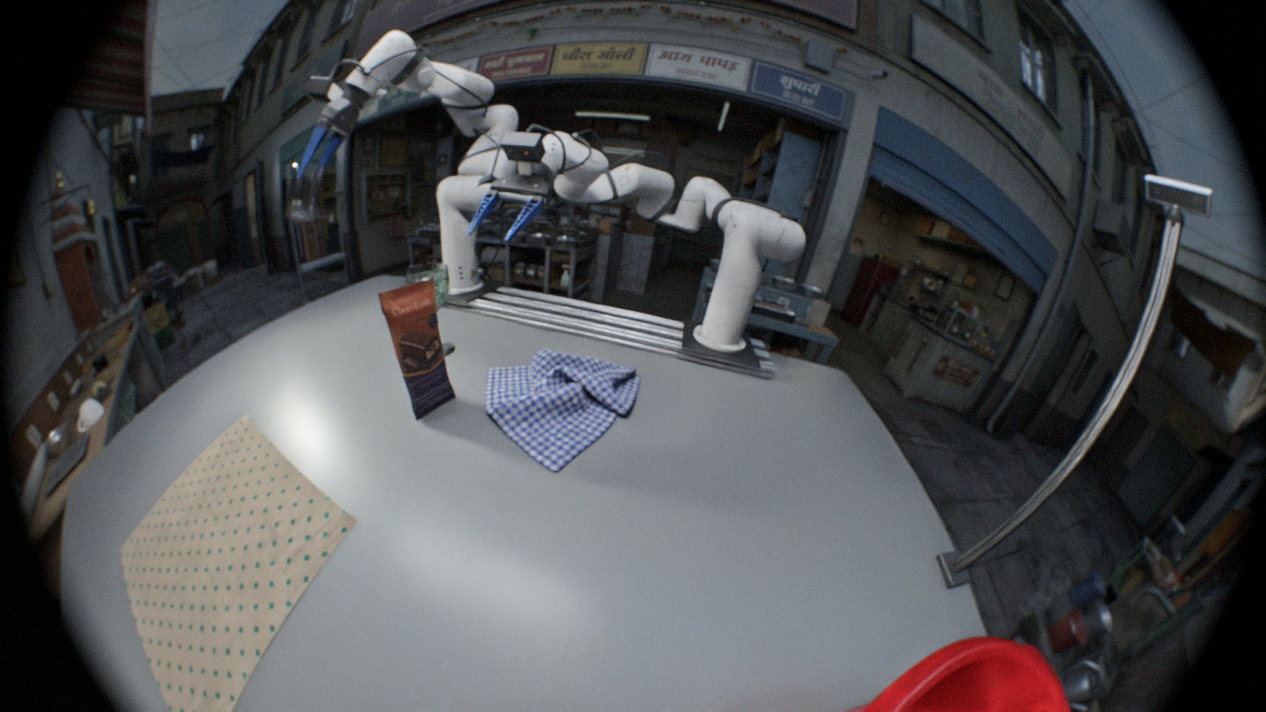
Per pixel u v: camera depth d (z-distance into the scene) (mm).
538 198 427
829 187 1585
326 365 374
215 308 1404
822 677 133
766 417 494
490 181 549
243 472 144
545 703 113
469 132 605
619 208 3371
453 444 325
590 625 184
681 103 2963
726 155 4210
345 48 1003
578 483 321
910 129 1146
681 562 252
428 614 150
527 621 175
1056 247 935
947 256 2853
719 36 1132
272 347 355
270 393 265
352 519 192
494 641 150
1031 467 1481
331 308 558
